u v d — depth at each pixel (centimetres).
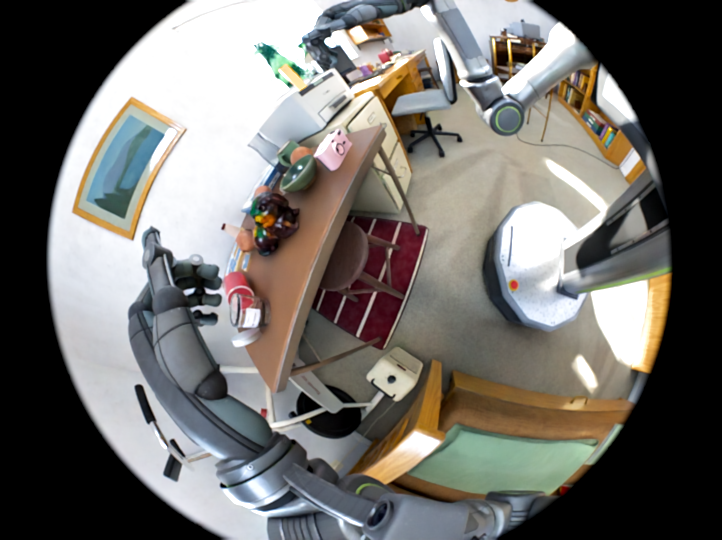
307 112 37.7
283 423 33.6
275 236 31.7
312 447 42.5
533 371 30.6
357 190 29.6
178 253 41.8
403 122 107.0
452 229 79.6
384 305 87.7
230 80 24.1
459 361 57.1
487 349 51.4
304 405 51.8
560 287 23.8
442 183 89.8
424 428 16.7
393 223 100.3
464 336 60.5
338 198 27.5
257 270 37.5
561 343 25.0
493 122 15.9
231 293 28.9
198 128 28.7
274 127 46.5
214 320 10.7
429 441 14.0
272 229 28.8
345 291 79.4
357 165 28.2
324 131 46.5
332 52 9.7
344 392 72.5
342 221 28.7
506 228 43.4
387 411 63.4
